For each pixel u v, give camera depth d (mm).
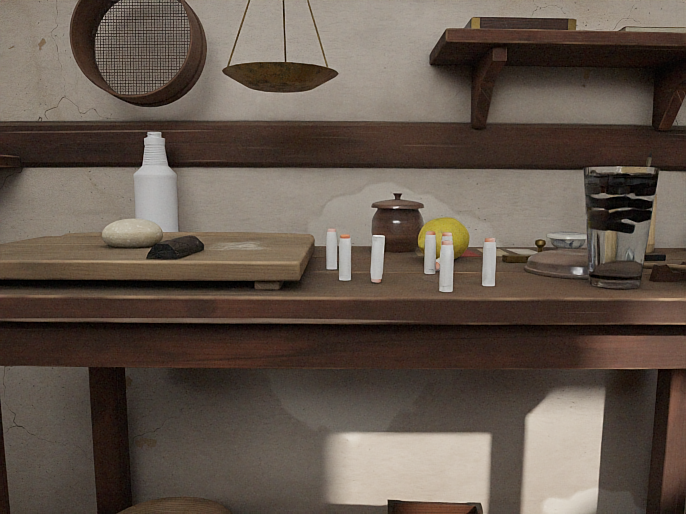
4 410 1299
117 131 1211
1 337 714
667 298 671
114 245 817
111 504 1189
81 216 1247
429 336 716
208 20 1200
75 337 714
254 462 1316
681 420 1173
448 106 1223
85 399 1297
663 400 1190
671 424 1174
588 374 1295
